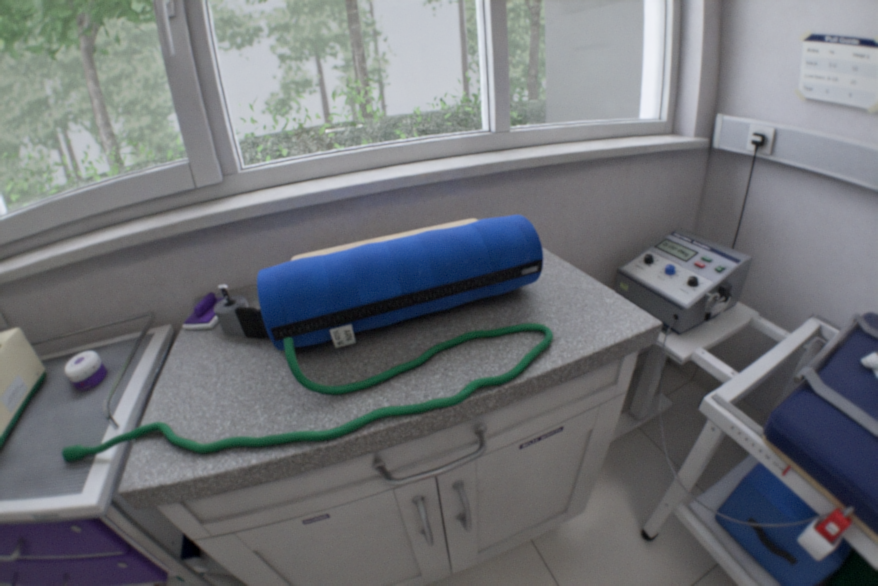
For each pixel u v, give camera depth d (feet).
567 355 1.601
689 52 3.228
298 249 2.602
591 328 1.757
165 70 1.959
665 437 3.890
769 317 3.401
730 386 2.176
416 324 1.931
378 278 1.629
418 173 2.518
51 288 2.006
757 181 3.243
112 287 2.196
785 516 1.667
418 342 1.791
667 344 2.820
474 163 2.659
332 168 2.707
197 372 1.678
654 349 3.635
